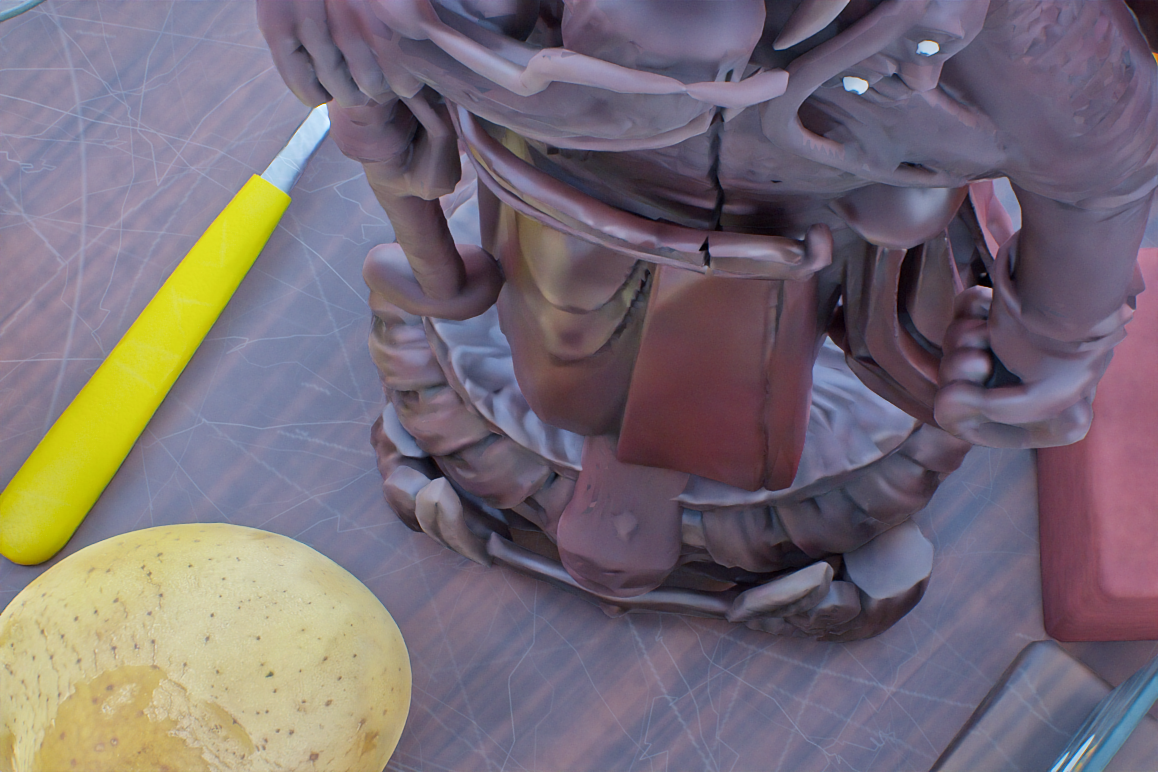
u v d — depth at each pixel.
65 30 0.726
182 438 0.706
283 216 0.717
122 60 0.724
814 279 0.534
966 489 0.708
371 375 0.710
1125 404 0.671
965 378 0.518
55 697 0.637
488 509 0.687
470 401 0.657
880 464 0.659
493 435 0.661
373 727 0.647
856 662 0.699
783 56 0.446
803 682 0.697
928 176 0.477
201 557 0.650
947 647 0.700
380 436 0.689
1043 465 0.702
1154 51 0.482
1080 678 0.677
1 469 0.703
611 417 0.632
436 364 0.662
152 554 0.652
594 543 0.659
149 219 0.716
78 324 0.711
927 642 0.700
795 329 0.543
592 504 0.655
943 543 0.705
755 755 0.694
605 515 0.655
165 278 0.713
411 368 0.665
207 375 0.709
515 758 0.692
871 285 0.533
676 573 0.702
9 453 0.704
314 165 0.720
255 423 0.707
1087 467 0.674
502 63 0.428
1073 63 0.456
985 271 0.572
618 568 0.661
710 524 0.658
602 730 0.694
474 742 0.692
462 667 0.696
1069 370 0.513
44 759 0.633
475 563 0.701
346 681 0.642
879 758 0.694
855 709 0.696
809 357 0.582
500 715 0.694
